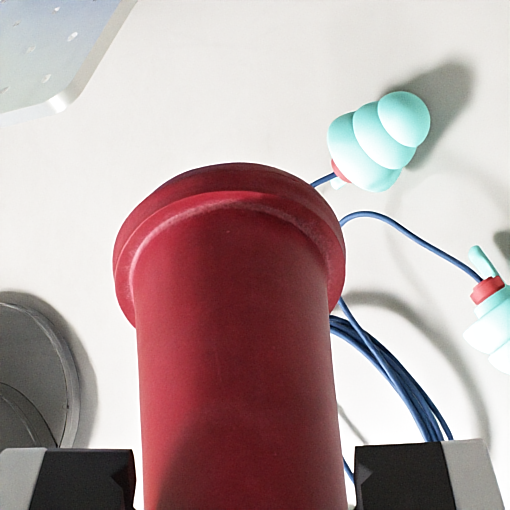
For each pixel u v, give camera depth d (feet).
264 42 1.530
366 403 1.501
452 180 1.400
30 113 1.190
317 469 0.480
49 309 1.805
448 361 1.429
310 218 0.585
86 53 1.228
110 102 1.690
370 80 1.448
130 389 1.727
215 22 1.571
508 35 1.340
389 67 1.431
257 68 1.541
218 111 1.584
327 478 0.482
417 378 1.455
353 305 1.497
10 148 1.816
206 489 0.463
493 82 1.357
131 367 1.722
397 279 1.457
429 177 1.417
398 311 1.461
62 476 0.426
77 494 0.416
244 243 0.558
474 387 1.413
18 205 1.819
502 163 1.362
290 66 1.512
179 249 0.563
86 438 1.790
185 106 1.614
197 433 0.484
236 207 0.574
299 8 1.495
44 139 1.772
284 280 0.550
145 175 1.668
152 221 0.579
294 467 0.473
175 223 0.577
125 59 1.666
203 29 1.583
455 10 1.374
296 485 0.467
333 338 1.519
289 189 0.581
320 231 0.590
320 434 0.497
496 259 1.379
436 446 0.437
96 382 1.765
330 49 1.475
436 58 1.395
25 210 1.811
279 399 0.496
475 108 1.373
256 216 0.573
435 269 1.426
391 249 1.457
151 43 1.636
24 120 1.202
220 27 1.567
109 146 1.700
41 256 1.802
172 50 1.617
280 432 0.483
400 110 1.331
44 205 1.787
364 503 0.408
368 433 1.504
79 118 1.728
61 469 0.430
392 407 1.480
